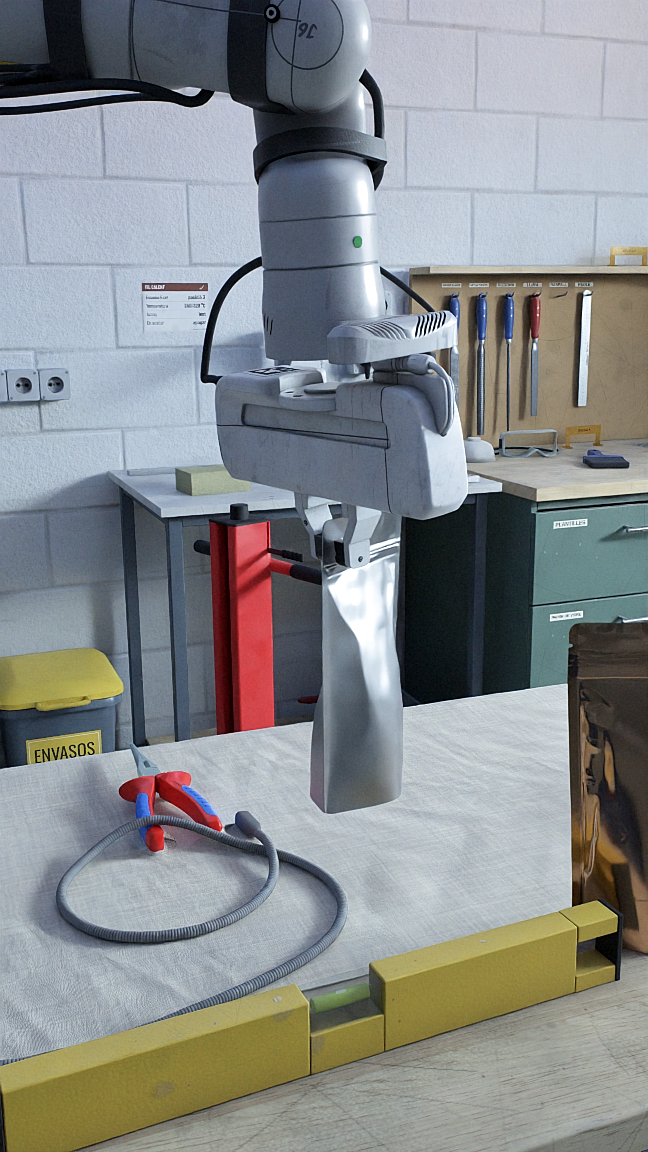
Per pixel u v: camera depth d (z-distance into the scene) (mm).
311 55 577
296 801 1001
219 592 1603
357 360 598
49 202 2632
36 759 2546
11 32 592
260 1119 614
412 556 3113
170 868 881
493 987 691
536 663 2574
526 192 3081
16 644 2832
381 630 756
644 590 2642
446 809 979
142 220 2718
